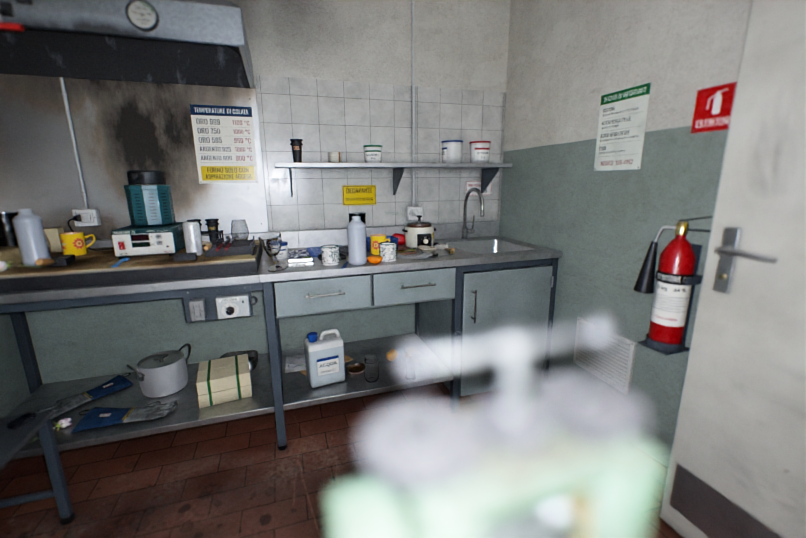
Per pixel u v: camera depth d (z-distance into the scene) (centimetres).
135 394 186.2
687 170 140.7
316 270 165.4
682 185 142.9
